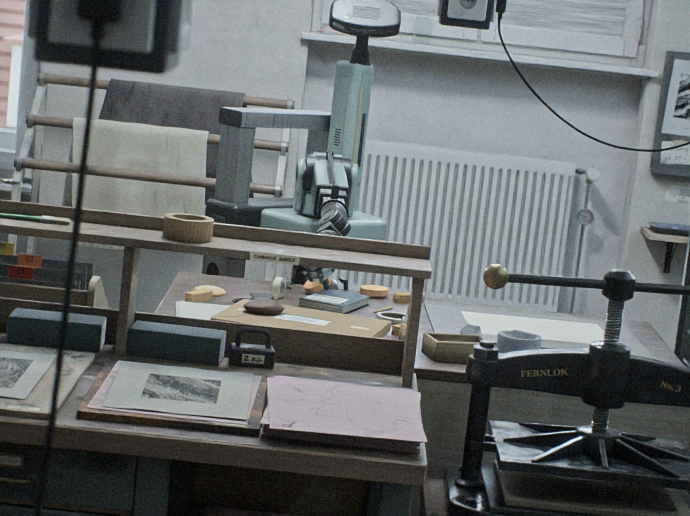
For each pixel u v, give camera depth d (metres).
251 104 6.447
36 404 3.371
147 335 3.892
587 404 3.748
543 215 6.724
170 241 3.844
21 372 3.595
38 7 1.445
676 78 6.579
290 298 4.765
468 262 6.757
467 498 3.686
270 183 6.678
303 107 6.770
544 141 6.782
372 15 5.370
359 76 5.416
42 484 1.469
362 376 3.946
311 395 3.583
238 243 3.916
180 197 6.321
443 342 4.175
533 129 6.775
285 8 6.569
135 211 6.333
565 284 3.697
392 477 3.295
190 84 6.620
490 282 3.653
